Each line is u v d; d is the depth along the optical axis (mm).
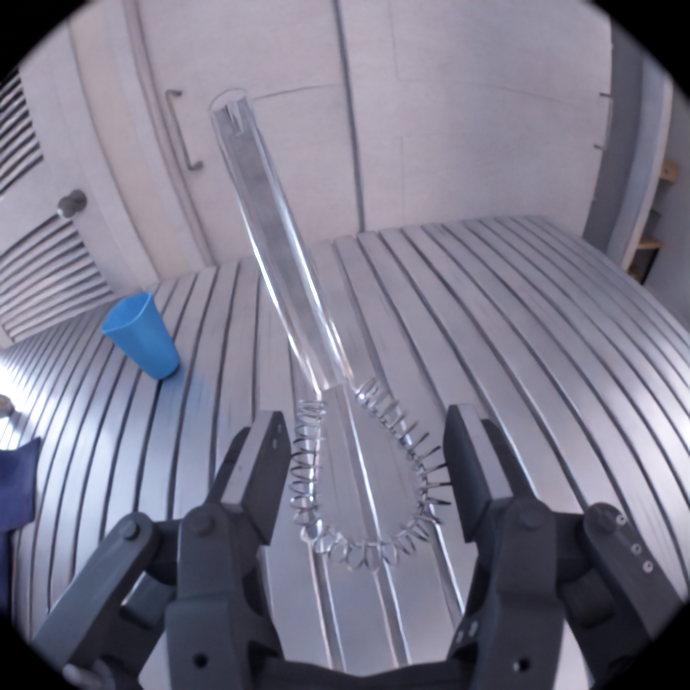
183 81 358
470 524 61
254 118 124
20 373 406
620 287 353
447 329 336
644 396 222
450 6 280
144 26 243
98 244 508
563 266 405
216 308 427
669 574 95
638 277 1258
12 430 298
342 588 170
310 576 178
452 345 329
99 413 309
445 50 355
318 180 566
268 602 173
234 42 326
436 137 494
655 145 441
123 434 293
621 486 171
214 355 355
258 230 117
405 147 506
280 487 84
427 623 143
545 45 314
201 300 451
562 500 182
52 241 464
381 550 68
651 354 256
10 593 117
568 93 396
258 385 328
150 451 266
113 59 252
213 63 347
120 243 510
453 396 272
